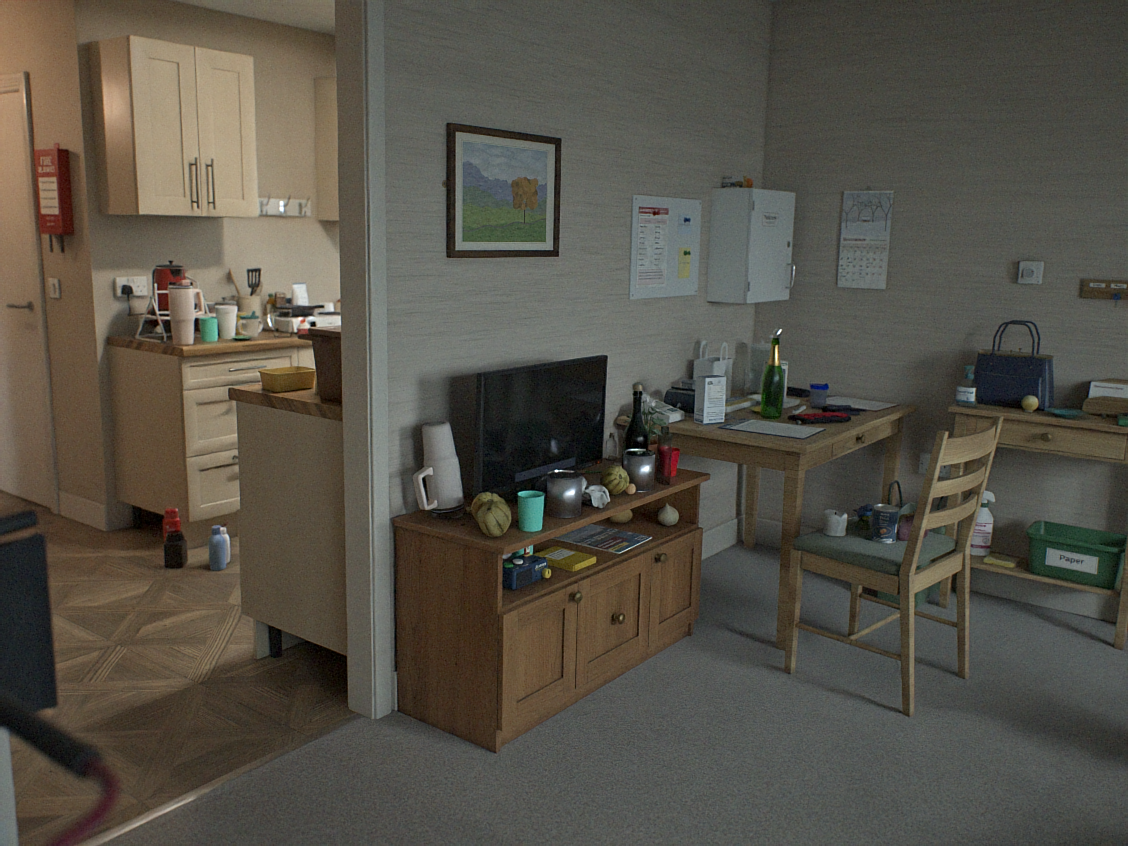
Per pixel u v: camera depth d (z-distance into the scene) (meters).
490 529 2.674
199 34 4.696
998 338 3.949
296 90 5.165
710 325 4.252
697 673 3.298
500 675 2.714
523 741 2.834
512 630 2.716
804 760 2.767
